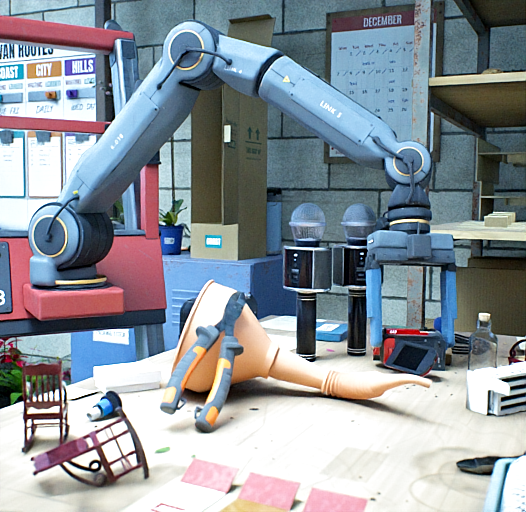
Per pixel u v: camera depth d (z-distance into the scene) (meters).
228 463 0.685
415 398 0.919
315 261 1.077
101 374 0.925
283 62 1.147
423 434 0.777
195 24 1.173
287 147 2.716
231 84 1.182
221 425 0.800
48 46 1.586
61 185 3.062
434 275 2.514
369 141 1.097
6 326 1.348
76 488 0.622
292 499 0.561
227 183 2.216
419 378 0.800
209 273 2.345
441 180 2.480
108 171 1.247
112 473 0.626
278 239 2.590
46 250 1.281
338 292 2.670
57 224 1.269
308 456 0.706
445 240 1.086
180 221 2.941
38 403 0.707
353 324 1.157
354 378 0.882
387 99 2.529
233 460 0.693
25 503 0.590
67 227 1.268
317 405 0.882
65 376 2.925
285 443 0.743
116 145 1.239
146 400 0.895
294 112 1.144
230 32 2.609
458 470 0.674
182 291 2.390
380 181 2.572
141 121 1.219
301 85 1.130
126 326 1.474
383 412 0.856
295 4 2.662
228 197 2.233
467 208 2.450
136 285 1.485
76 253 1.280
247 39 2.566
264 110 2.491
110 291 1.302
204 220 2.537
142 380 0.937
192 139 2.446
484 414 0.853
